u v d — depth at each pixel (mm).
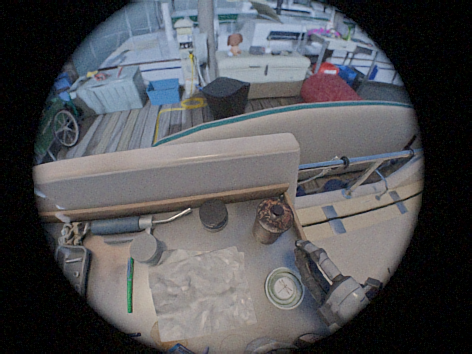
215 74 2756
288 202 508
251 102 2506
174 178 430
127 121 2235
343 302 202
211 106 1888
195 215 512
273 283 391
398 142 1290
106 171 374
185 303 362
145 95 2534
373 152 1345
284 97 2627
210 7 1971
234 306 365
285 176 509
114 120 2260
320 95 1786
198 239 468
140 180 414
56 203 434
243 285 385
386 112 1007
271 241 430
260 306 368
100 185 404
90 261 418
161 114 2319
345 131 1082
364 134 1136
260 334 330
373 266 572
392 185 793
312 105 968
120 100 2239
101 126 2183
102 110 2296
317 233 670
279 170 478
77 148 1930
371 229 668
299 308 361
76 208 470
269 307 366
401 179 758
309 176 1493
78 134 2009
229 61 2040
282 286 387
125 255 435
